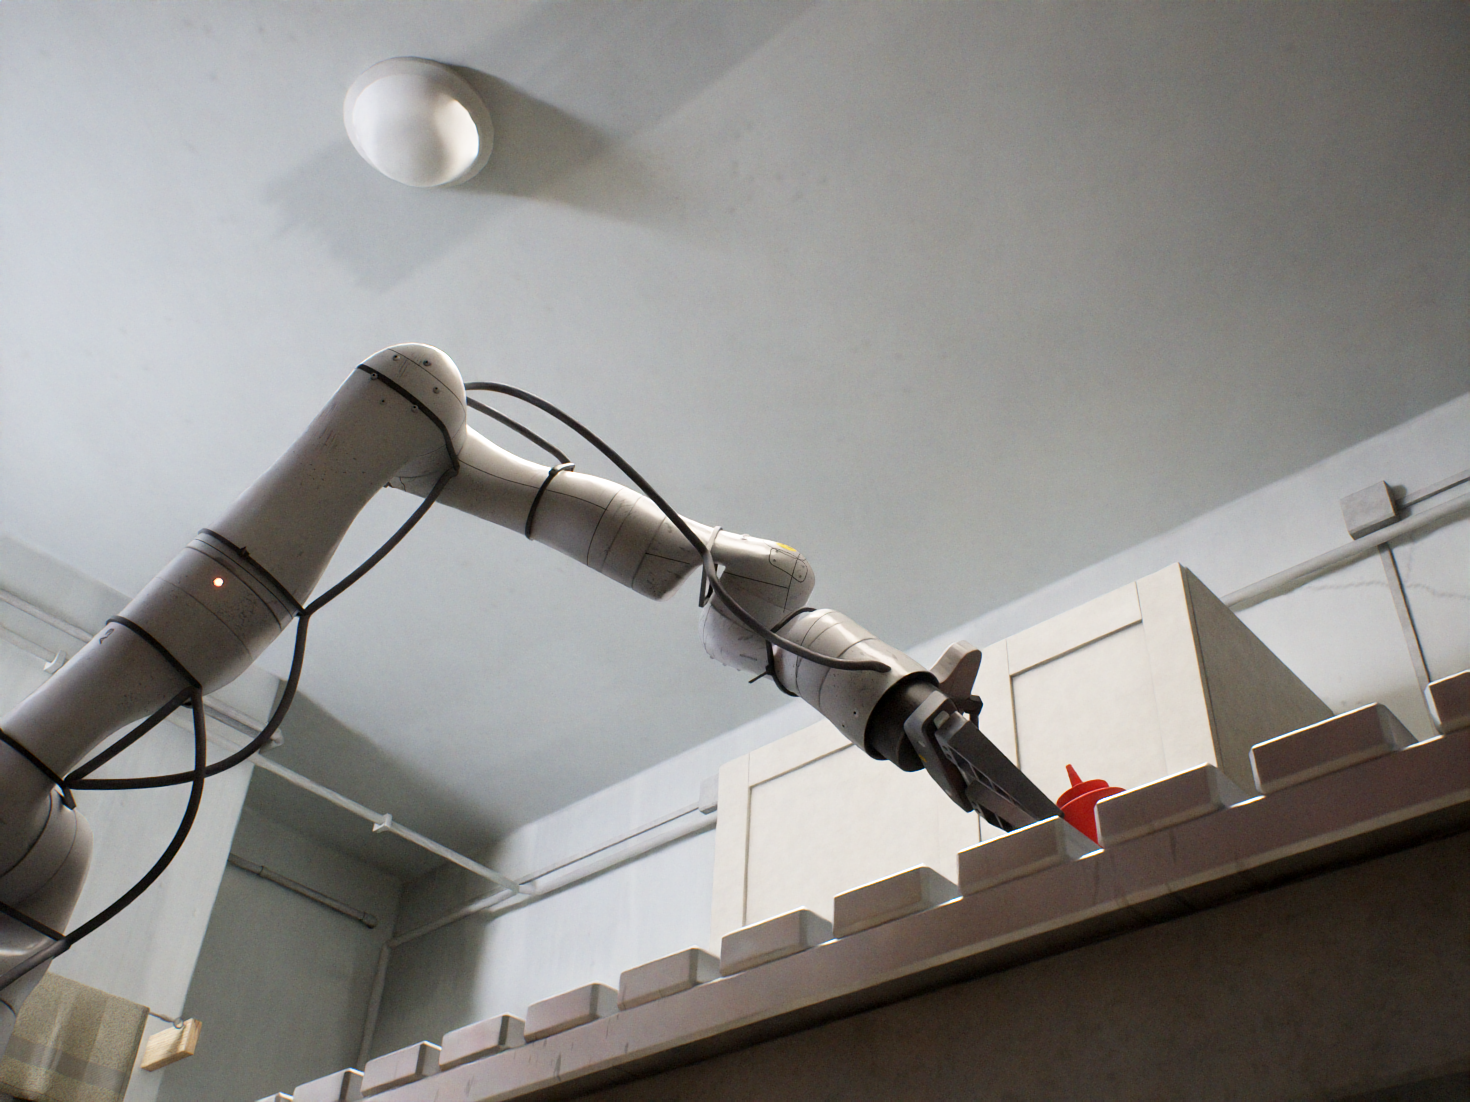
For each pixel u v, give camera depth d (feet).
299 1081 11.855
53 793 3.285
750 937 1.268
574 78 7.044
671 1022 1.279
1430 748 0.949
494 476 3.932
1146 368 8.344
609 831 11.752
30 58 7.058
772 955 1.243
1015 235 7.672
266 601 3.495
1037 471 9.016
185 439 9.046
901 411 8.666
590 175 7.467
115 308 8.256
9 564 9.694
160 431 9.000
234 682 10.660
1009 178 7.402
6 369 8.647
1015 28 6.773
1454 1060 0.875
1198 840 1.027
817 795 7.935
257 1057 11.663
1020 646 7.455
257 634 3.501
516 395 3.713
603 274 7.956
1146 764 6.607
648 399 8.658
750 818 8.202
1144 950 1.049
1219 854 1.010
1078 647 7.210
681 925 10.612
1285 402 8.508
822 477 9.121
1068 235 7.660
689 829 10.911
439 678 10.917
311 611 3.605
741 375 8.487
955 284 7.931
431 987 12.303
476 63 6.998
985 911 1.117
